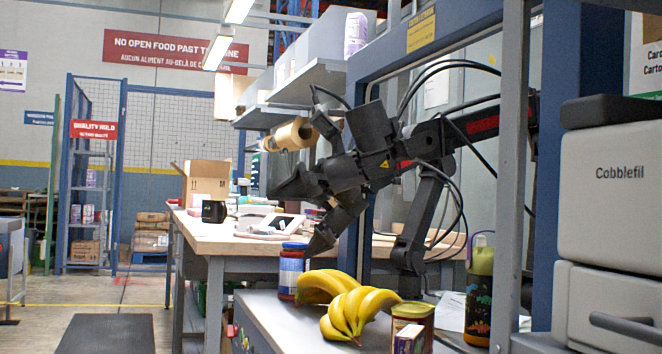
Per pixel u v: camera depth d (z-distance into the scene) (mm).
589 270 556
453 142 958
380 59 1422
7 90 8665
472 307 1096
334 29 2556
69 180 6764
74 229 7591
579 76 746
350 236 1584
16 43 8713
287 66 2968
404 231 1591
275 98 3270
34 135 8762
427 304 1025
